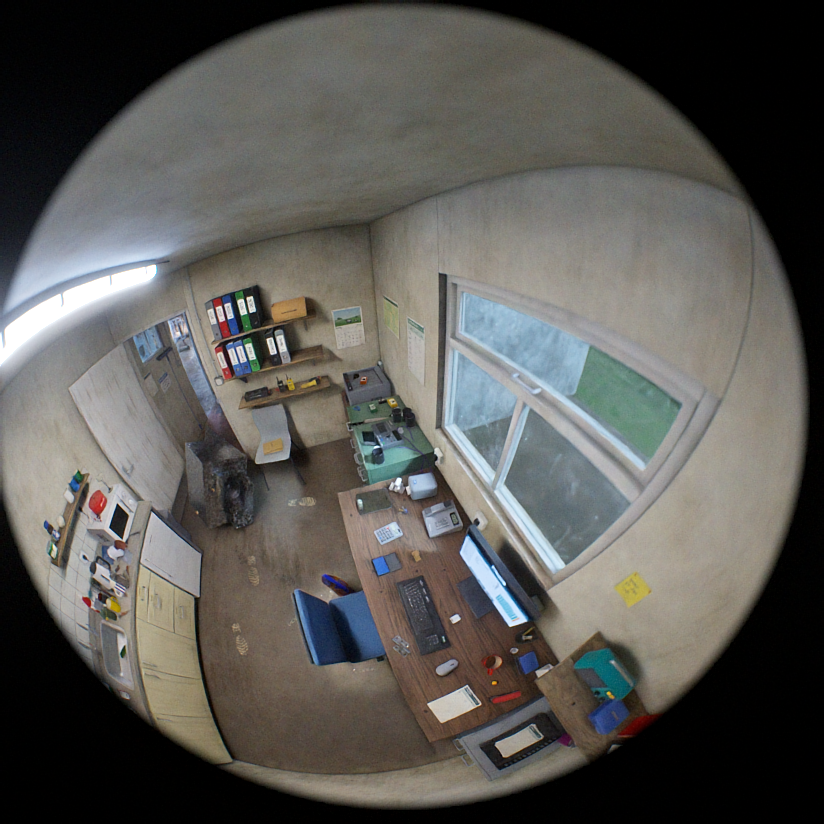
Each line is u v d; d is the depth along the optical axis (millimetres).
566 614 634
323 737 507
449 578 1141
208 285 1711
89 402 978
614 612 408
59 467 532
